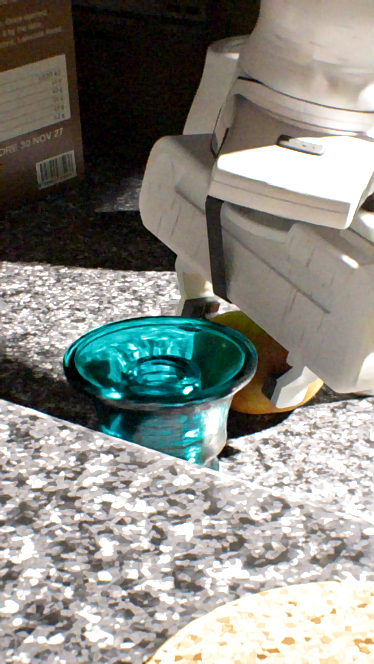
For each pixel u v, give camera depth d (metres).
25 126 0.979
